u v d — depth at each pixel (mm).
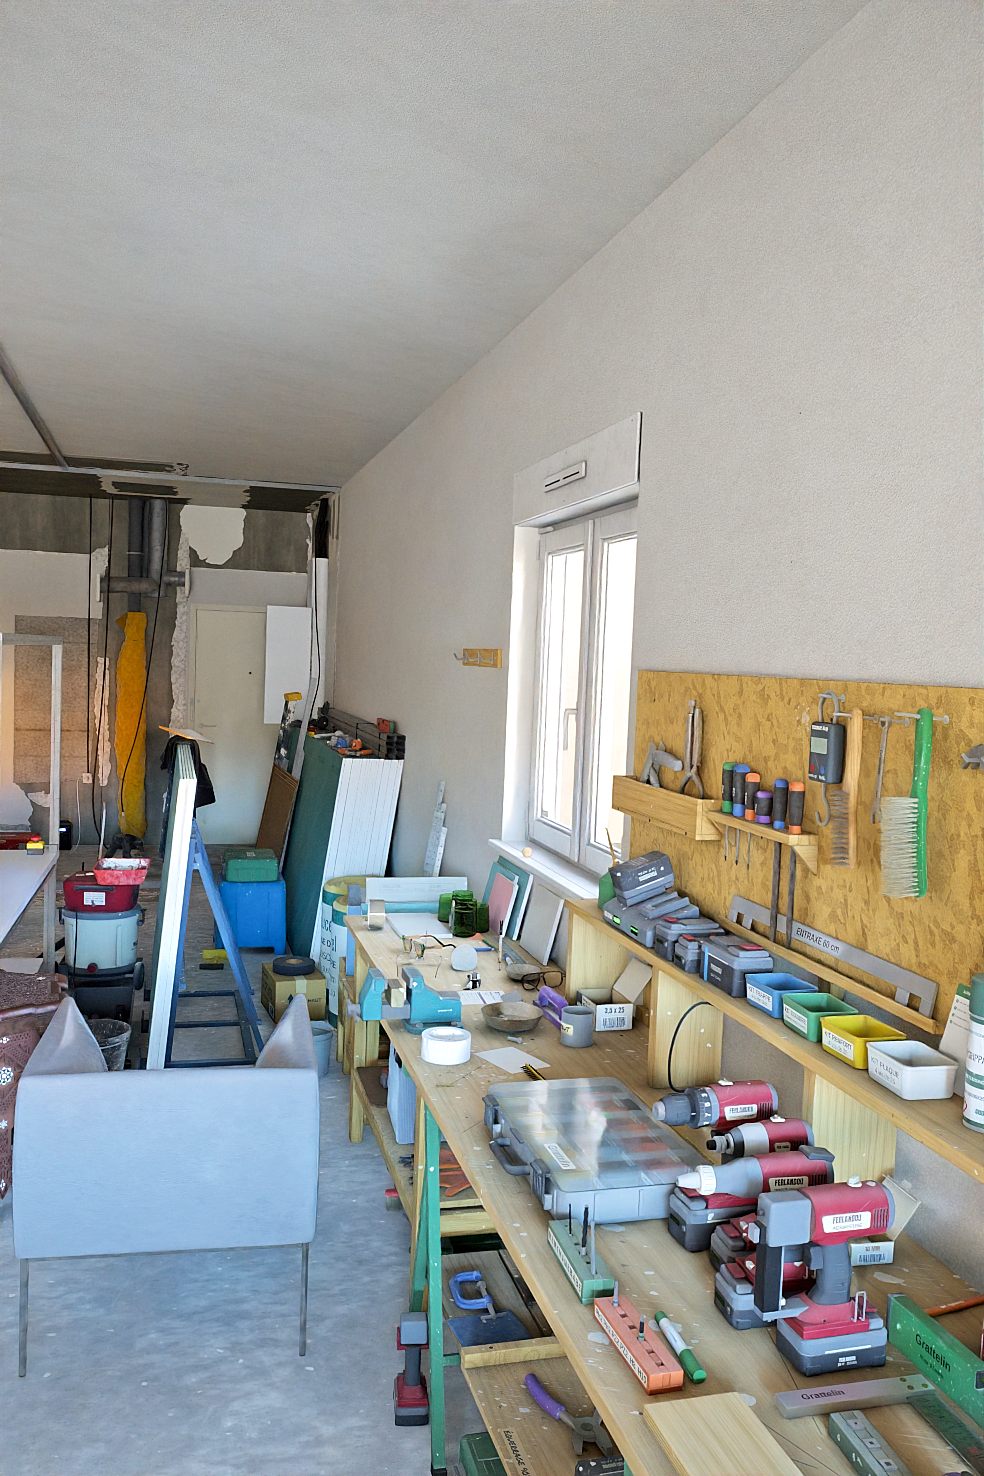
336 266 3802
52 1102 2825
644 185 3060
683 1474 1310
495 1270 2958
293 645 9485
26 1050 3624
